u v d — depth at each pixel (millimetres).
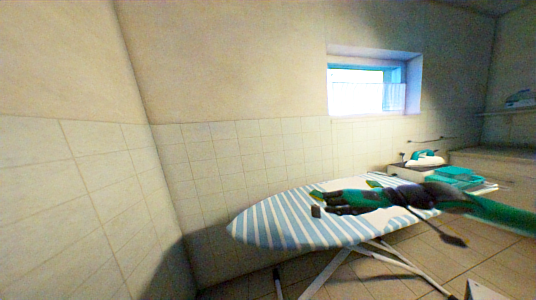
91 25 415
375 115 1052
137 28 537
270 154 752
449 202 237
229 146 687
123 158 441
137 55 548
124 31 528
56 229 273
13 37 262
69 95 333
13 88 253
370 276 752
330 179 888
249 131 703
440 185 265
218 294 723
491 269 740
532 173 849
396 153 1021
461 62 1087
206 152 662
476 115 1201
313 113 797
